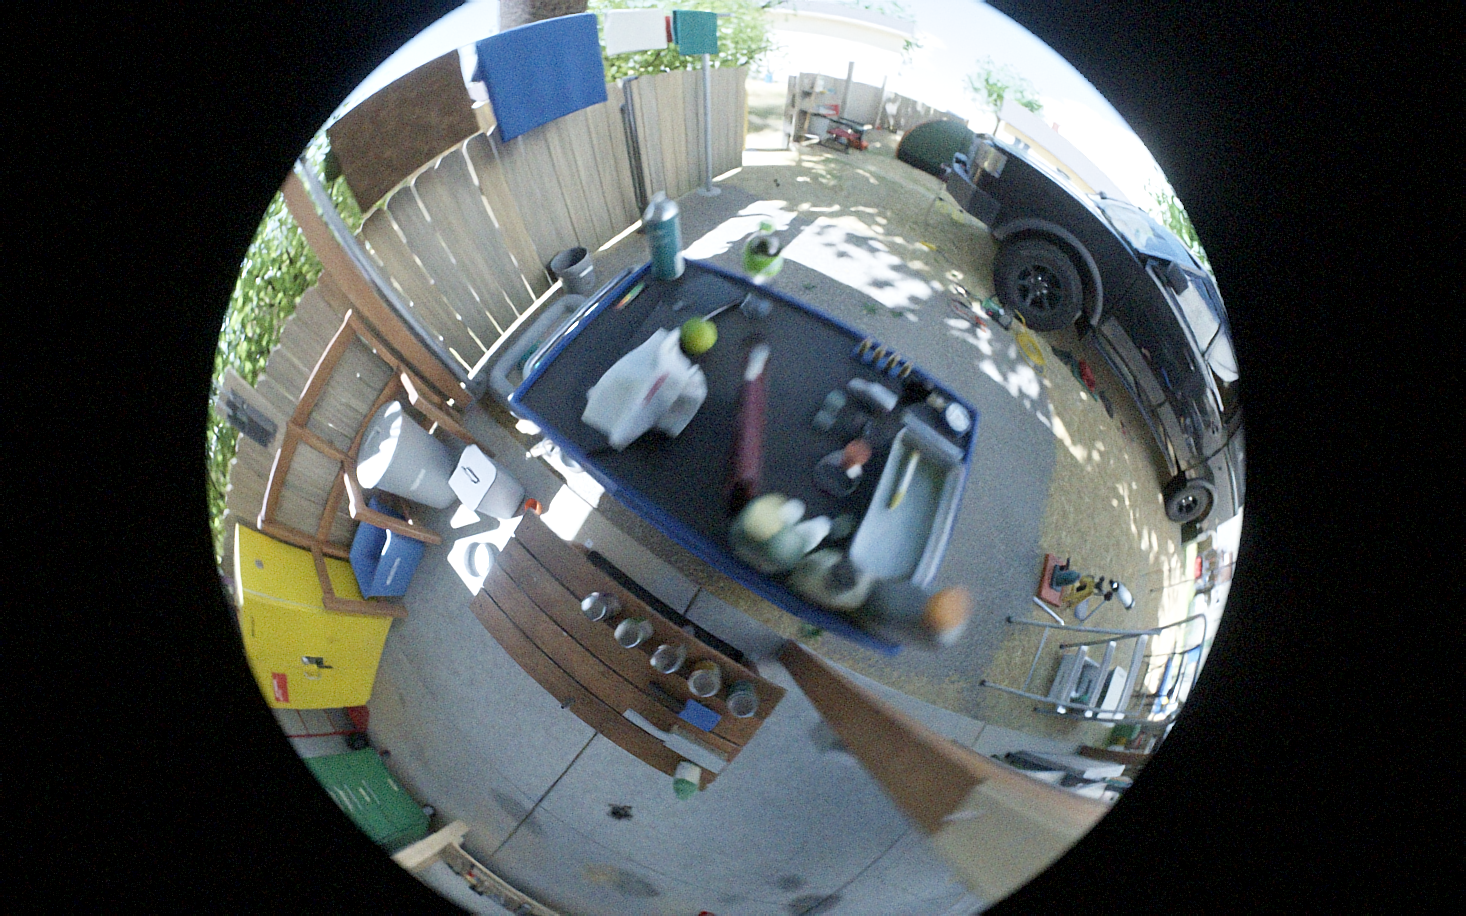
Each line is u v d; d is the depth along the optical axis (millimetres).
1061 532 1209
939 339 1651
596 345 594
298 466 527
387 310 731
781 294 628
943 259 2015
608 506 1299
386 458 794
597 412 511
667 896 499
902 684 1023
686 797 443
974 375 1567
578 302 1561
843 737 391
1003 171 967
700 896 513
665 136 1549
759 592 1002
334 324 560
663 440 522
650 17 461
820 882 541
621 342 595
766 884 564
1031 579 1131
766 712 649
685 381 517
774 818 784
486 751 818
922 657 1056
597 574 773
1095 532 1184
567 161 1176
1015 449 1396
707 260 1837
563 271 1530
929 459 509
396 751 626
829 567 312
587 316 609
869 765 283
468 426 1426
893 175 2754
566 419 536
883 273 1855
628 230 2012
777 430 529
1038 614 1056
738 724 637
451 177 701
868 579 334
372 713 694
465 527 1234
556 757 870
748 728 632
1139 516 1180
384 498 1092
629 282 650
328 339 557
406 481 930
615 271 1817
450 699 901
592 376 567
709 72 1242
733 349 587
